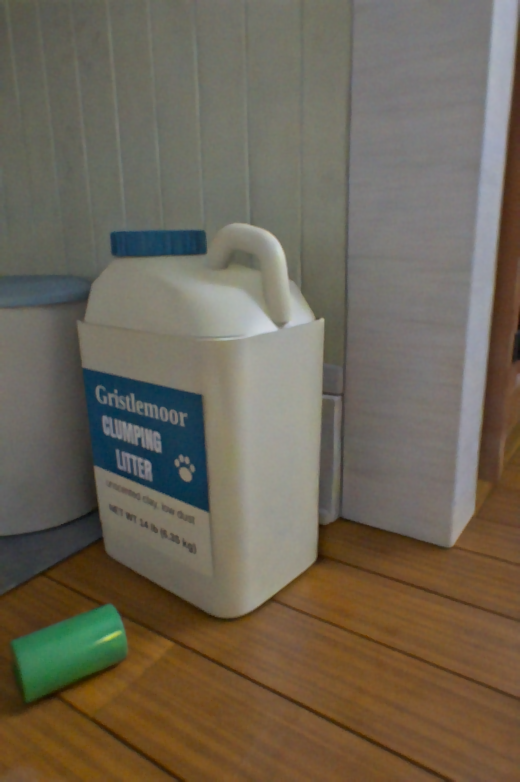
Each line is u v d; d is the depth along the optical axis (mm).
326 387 568
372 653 410
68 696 376
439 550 541
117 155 667
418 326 506
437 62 447
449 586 486
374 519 579
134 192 665
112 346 451
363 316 534
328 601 469
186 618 452
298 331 435
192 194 618
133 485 477
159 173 639
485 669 393
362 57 479
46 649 366
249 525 429
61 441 568
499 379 564
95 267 735
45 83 708
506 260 535
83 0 641
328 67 500
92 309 466
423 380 515
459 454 515
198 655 411
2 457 544
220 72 563
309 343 449
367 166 498
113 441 481
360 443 568
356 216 515
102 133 672
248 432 409
